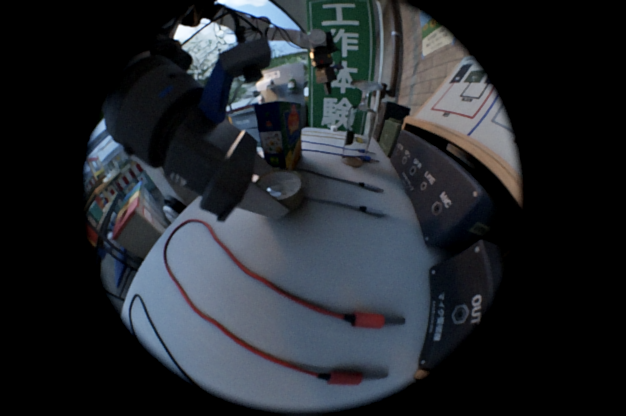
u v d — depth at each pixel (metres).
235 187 0.064
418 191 0.128
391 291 0.067
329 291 0.077
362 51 0.283
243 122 0.733
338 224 0.130
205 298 0.060
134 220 0.270
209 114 0.057
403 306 0.051
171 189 0.160
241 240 0.114
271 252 0.106
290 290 0.079
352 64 0.371
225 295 0.068
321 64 0.266
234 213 0.144
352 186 0.184
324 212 0.145
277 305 0.068
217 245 0.106
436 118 0.094
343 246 0.109
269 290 0.078
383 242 0.107
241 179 0.067
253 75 0.051
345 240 0.114
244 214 0.143
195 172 0.056
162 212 0.934
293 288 0.080
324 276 0.088
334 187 0.182
